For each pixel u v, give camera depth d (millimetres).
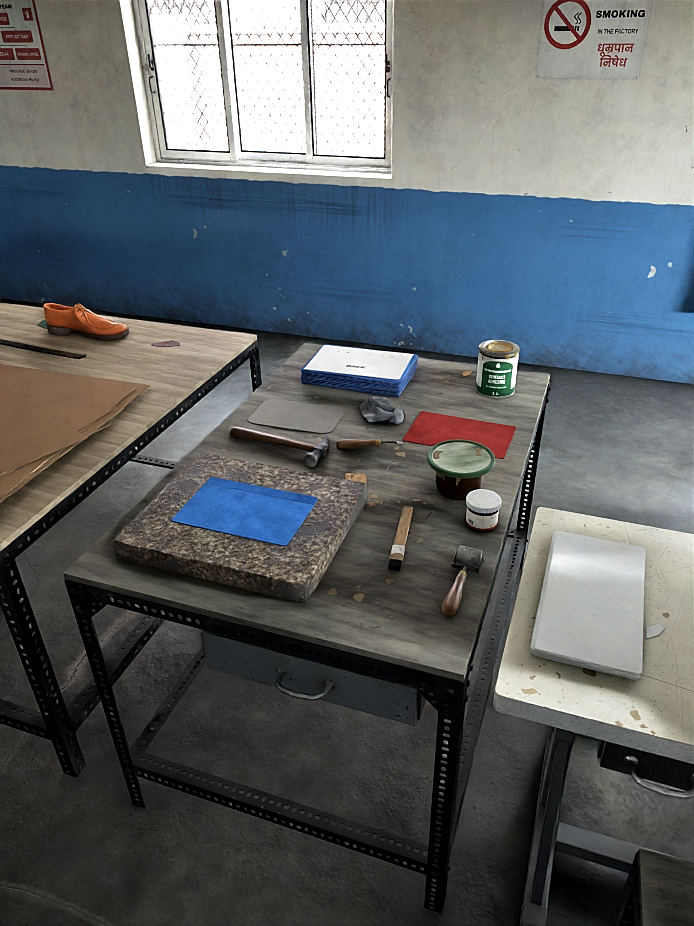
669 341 3699
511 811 1766
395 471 1686
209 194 4140
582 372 3917
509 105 3391
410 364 2090
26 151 4401
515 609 1291
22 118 4294
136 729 1984
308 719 2005
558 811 1711
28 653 1618
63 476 1686
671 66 3105
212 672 2153
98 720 2011
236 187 4062
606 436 3322
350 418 1912
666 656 1192
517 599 1313
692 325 3621
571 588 1310
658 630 1240
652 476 3031
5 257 4882
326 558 1376
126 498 2941
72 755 1827
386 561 1409
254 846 1700
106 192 4360
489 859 1666
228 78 3874
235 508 1487
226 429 1869
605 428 3386
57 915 1574
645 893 1101
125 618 2352
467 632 1244
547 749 1854
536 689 1137
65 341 2395
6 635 2294
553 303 3798
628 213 3457
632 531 1480
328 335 4352
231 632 1310
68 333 2450
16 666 2183
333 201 3915
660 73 3131
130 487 3010
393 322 4164
